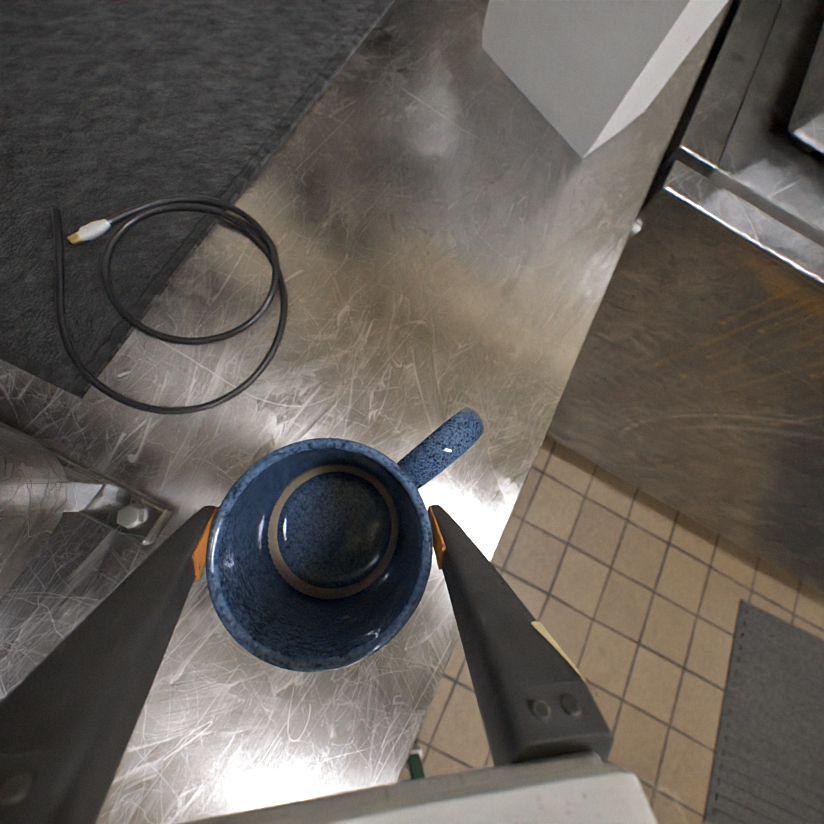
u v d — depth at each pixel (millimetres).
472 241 342
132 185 294
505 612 122
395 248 327
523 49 362
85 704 86
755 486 830
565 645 1168
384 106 355
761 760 1197
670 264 473
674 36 294
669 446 852
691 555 1301
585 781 81
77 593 240
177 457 265
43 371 258
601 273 359
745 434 692
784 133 440
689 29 306
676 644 1229
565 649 1166
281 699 247
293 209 318
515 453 309
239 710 242
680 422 753
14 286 266
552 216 363
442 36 384
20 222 275
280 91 334
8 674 228
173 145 307
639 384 710
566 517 1251
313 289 307
